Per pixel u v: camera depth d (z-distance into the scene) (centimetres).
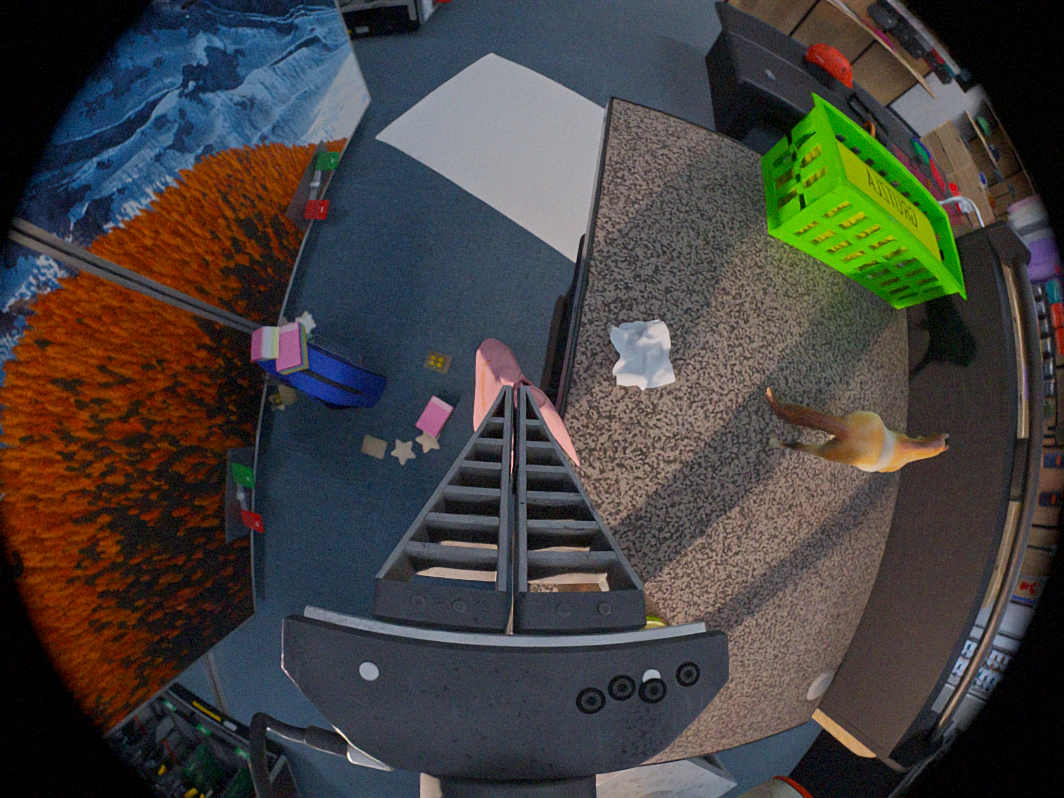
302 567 114.0
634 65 134.8
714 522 35.5
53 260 19.1
